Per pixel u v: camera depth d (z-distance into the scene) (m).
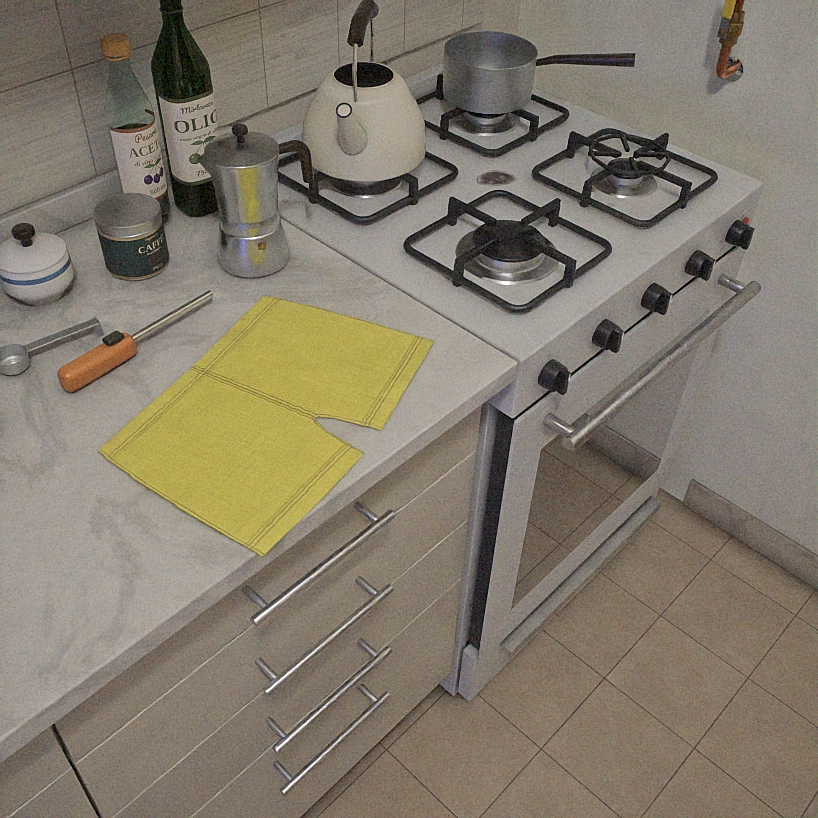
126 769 0.950
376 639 1.267
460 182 1.365
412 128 1.266
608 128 1.467
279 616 1.026
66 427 0.957
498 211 1.309
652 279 1.250
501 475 1.246
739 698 1.732
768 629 1.844
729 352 1.784
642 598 1.891
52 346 1.051
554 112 1.540
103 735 0.886
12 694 0.738
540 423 1.200
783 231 1.575
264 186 1.081
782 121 1.480
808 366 1.673
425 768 1.618
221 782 1.134
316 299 1.128
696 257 1.306
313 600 1.067
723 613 1.869
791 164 1.505
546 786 1.600
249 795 1.218
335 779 1.433
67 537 0.854
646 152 1.349
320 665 1.174
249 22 1.285
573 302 1.157
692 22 1.505
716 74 1.520
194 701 0.982
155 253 1.135
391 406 0.990
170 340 1.064
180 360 1.039
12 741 0.722
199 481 0.904
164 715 0.951
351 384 1.013
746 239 1.373
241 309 1.110
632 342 1.300
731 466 1.927
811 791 1.606
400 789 1.590
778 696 1.737
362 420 0.973
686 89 1.572
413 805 1.570
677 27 1.528
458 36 1.476
